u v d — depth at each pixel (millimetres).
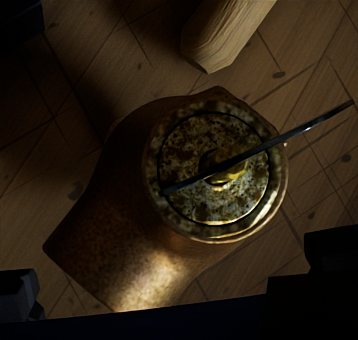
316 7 285
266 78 276
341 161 272
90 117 267
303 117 274
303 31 282
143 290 179
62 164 262
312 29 283
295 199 267
